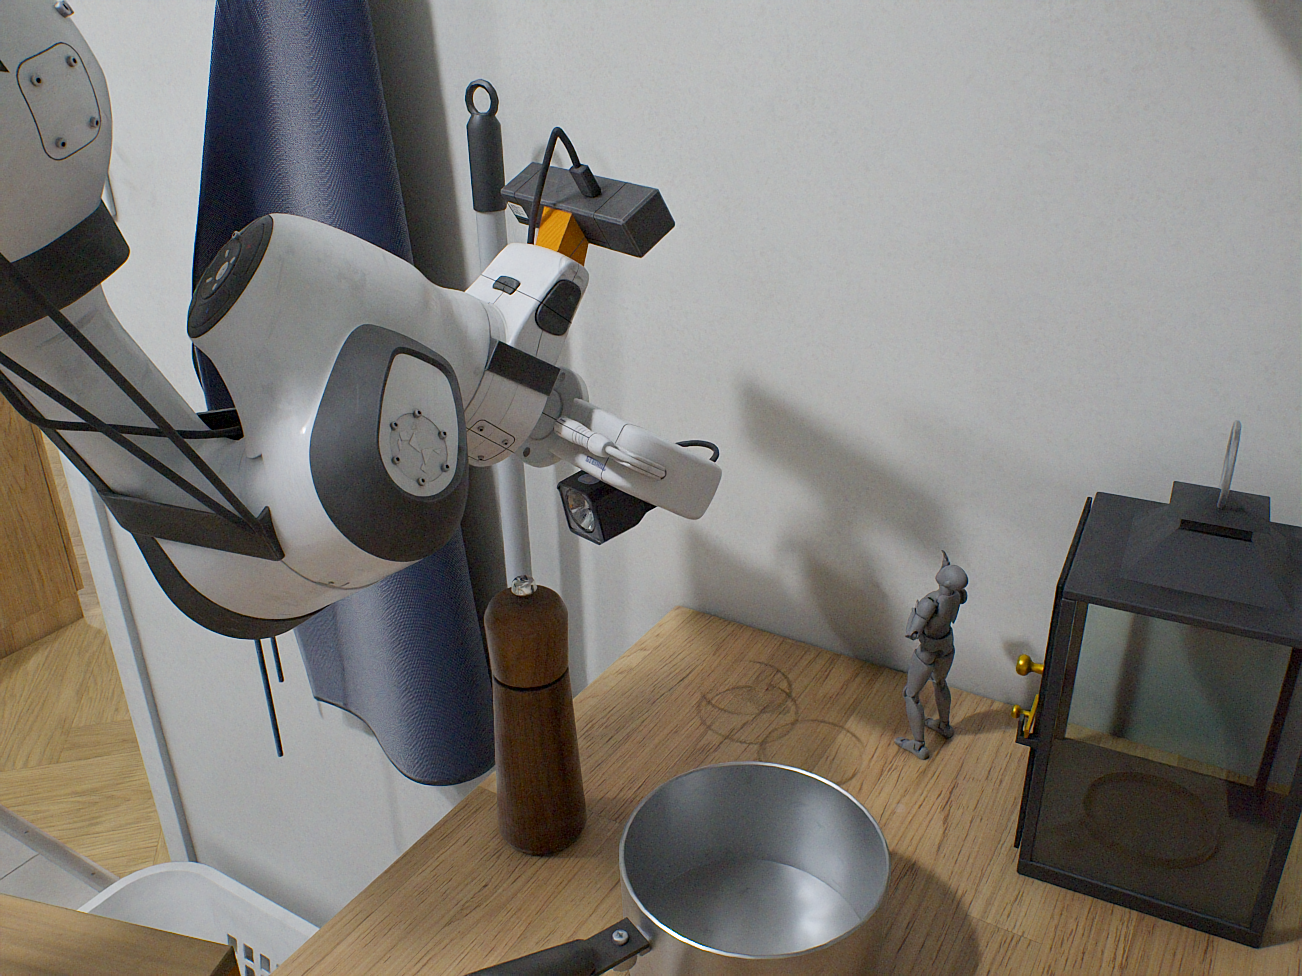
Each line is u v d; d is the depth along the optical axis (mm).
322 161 841
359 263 526
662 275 817
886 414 764
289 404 488
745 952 592
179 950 740
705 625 898
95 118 447
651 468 589
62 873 1886
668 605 939
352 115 817
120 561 1411
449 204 899
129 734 2233
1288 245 598
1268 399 633
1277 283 608
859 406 773
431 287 566
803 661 849
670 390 853
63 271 471
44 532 2515
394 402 497
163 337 1177
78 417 515
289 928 1459
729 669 841
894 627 827
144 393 541
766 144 735
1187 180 612
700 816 635
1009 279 685
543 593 625
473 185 801
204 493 483
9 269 384
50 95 423
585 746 760
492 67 826
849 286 743
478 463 621
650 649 867
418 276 558
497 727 642
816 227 739
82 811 2027
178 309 1144
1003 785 716
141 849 1936
